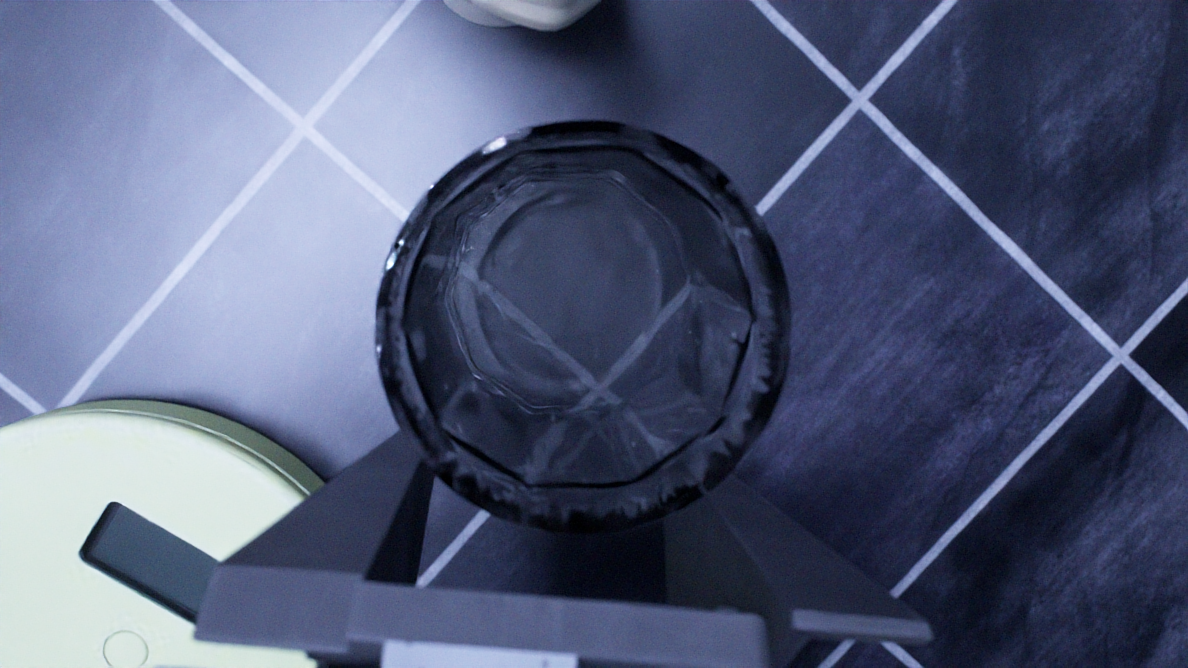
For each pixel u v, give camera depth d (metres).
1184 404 0.259
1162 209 0.252
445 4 0.236
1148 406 0.259
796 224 0.248
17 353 0.242
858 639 0.111
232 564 0.107
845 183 0.247
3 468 0.222
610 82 0.241
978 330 0.254
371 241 0.243
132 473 0.223
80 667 0.229
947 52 0.244
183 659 0.230
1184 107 0.249
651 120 0.243
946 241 0.250
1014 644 0.266
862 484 0.258
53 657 0.228
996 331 0.254
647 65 0.241
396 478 0.151
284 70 0.236
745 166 0.245
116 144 0.237
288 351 0.245
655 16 0.239
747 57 0.242
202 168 0.239
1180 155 0.250
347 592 0.106
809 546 0.138
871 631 0.110
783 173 0.246
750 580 0.129
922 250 0.250
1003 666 0.267
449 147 0.241
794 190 0.247
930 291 0.252
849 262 0.250
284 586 0.105
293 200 0.241
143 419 0.223
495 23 0.231
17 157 0.236
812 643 0.263
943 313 0.253
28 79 0.234
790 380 0.253
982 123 0.247
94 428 0.222
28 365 0.243
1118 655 0.268
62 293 0.241
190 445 0.223
